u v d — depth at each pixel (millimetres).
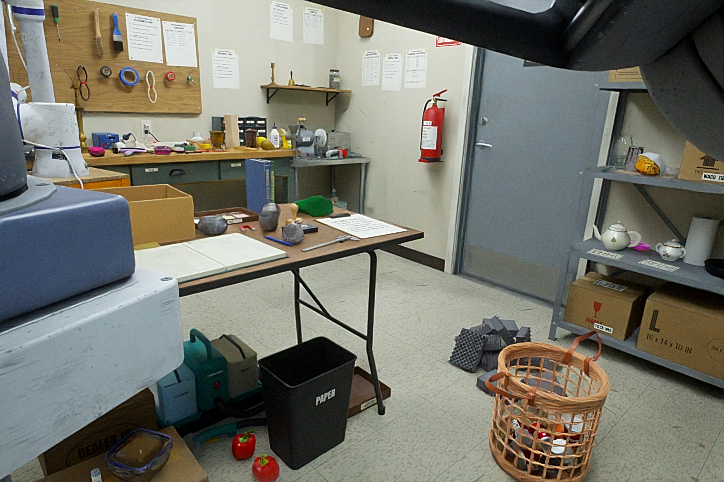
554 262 2970
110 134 2844
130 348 194
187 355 1768
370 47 3757
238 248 1356
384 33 3620
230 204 3725
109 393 188
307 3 3761
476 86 3134
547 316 2852
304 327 2584
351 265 3631
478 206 3329
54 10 2599
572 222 2358
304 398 1480
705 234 2165
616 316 2319
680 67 143
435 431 1787
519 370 2231
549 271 3005
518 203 3089
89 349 177
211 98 3411
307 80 3938
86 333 174
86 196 199
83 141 2649
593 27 133
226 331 2503
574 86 2695
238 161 3041
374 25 3684
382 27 3625
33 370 158
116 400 192
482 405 1958
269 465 1487
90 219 190
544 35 150
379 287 3207
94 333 178
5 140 180
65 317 174
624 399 2038
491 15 151
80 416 177
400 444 1710
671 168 2202
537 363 2160
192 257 1262
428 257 3657
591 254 2321
